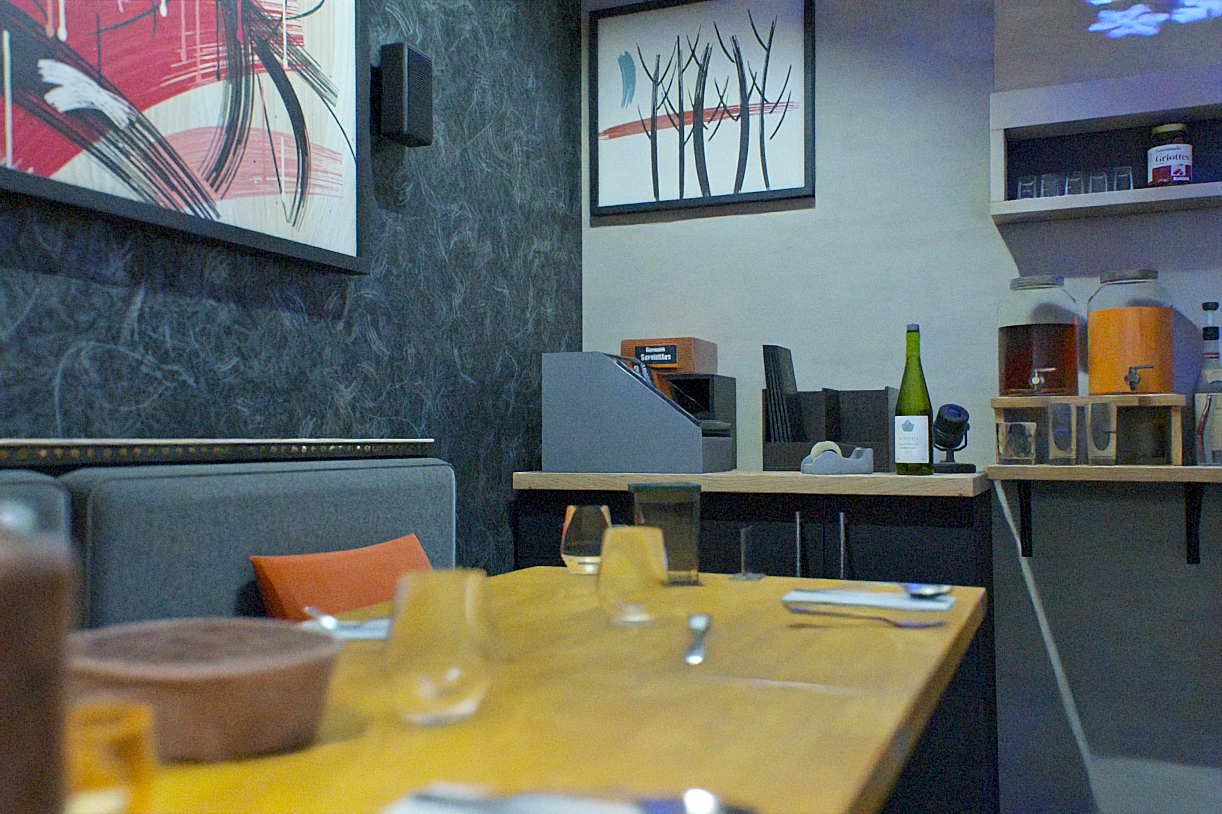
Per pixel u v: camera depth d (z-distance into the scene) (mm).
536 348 2779
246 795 645
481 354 2523
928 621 1239
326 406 2006
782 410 2631
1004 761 2593
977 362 2642
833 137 2792
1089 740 2526
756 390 2846
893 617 1265
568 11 2998
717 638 1128
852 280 2761
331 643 797
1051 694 2559
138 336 1618
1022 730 2580
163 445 1539
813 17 2801
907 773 2259
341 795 641
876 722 798
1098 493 2534
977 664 2215
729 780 662
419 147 2305
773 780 663
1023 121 2499
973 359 2645
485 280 2547
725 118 2879
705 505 2441
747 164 2852
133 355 1609
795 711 828
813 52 2798
